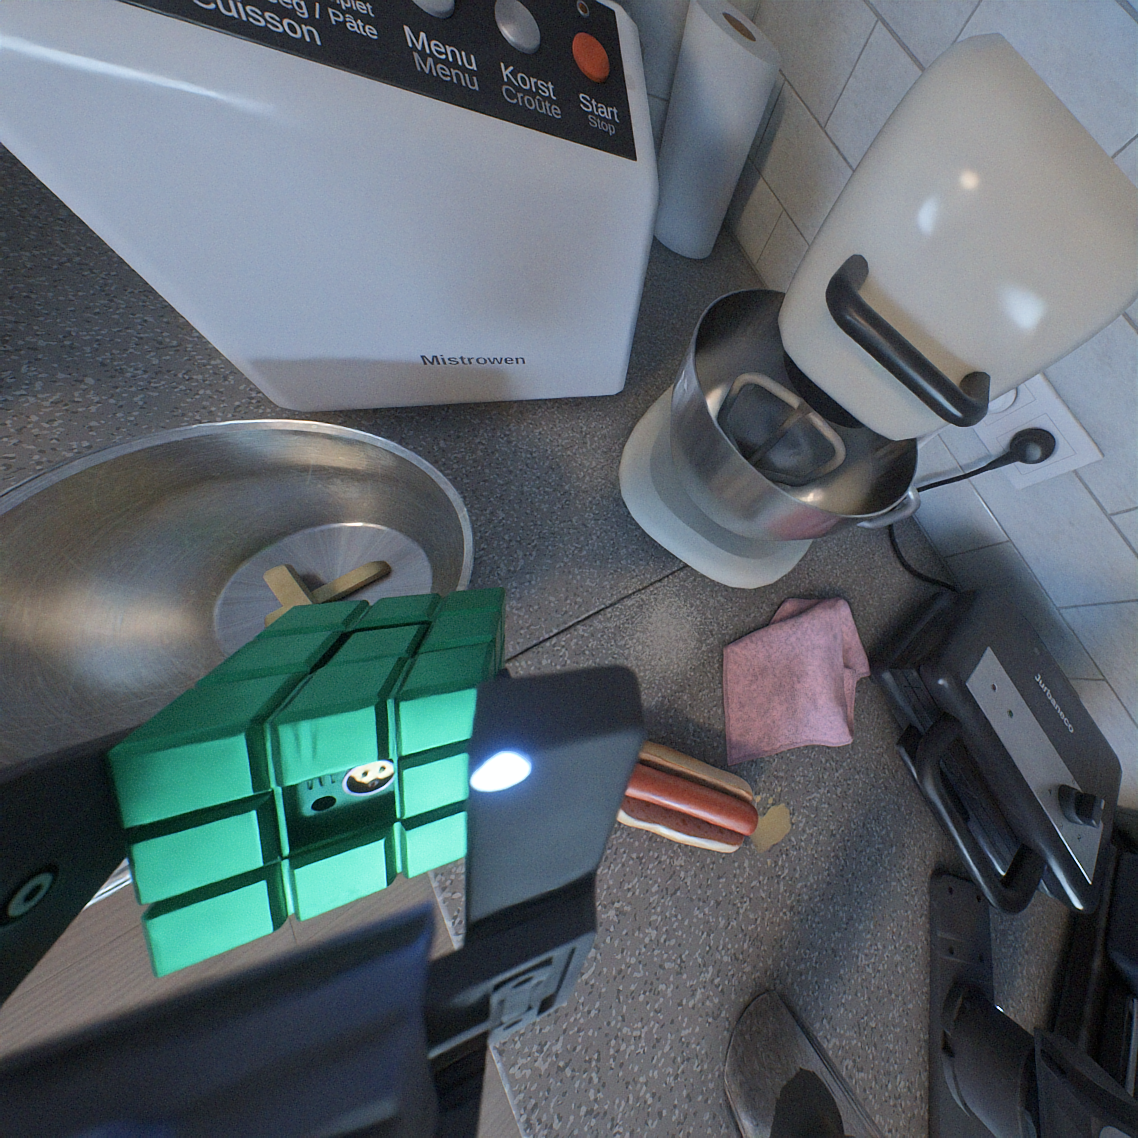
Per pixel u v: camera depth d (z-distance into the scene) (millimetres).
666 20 442
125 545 187
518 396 321
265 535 231
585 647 293
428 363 258
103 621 179
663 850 265
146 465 180
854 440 353
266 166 151
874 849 332
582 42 186
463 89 165
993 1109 251
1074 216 106
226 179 150
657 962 240
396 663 104
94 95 123
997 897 272
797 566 419
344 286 198
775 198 551
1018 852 302
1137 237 109
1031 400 383
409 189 175
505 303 242
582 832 55
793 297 165
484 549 288
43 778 64
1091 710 457
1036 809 296
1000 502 455
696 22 363
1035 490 421
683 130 429
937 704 327
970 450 461
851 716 366
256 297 187
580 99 191
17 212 244
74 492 166
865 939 300
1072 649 449
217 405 251
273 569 216
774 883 287
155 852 77
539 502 321
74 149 130
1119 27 275
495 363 281
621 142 205
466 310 236
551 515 321
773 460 394
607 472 360
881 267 130
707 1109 225
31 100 119
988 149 103
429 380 270
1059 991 358
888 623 447
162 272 166
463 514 223
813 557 435
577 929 61
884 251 126
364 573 240
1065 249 110
